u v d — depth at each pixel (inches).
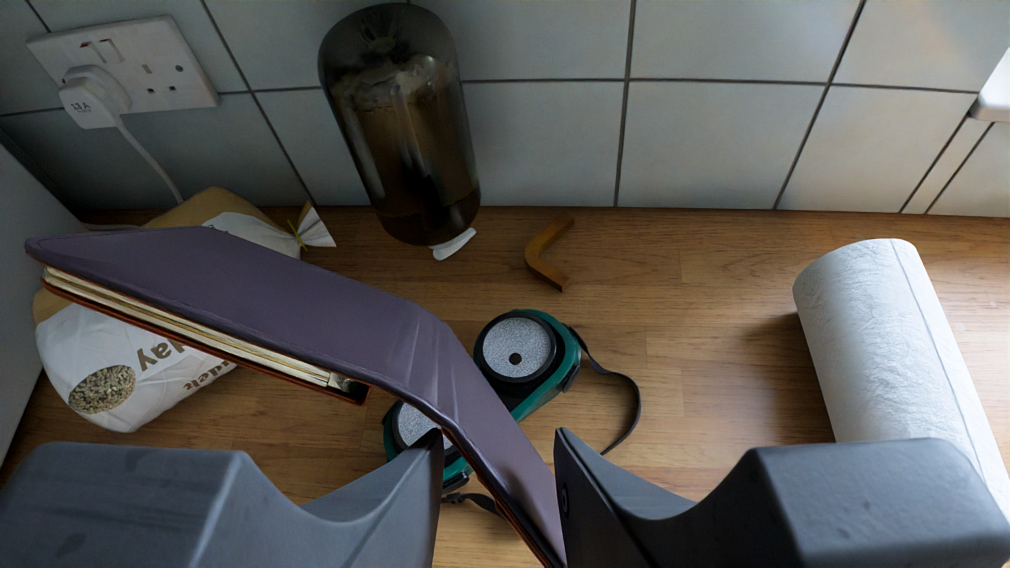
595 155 19.34
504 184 20.94
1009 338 17.67
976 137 16.95
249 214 17.54
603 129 18.30
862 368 14.35
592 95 17.14
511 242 21.24
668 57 15.76
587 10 14.69
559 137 18.74
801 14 14.17
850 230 20.45
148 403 16.43
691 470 16.45
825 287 15.92
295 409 18.34
